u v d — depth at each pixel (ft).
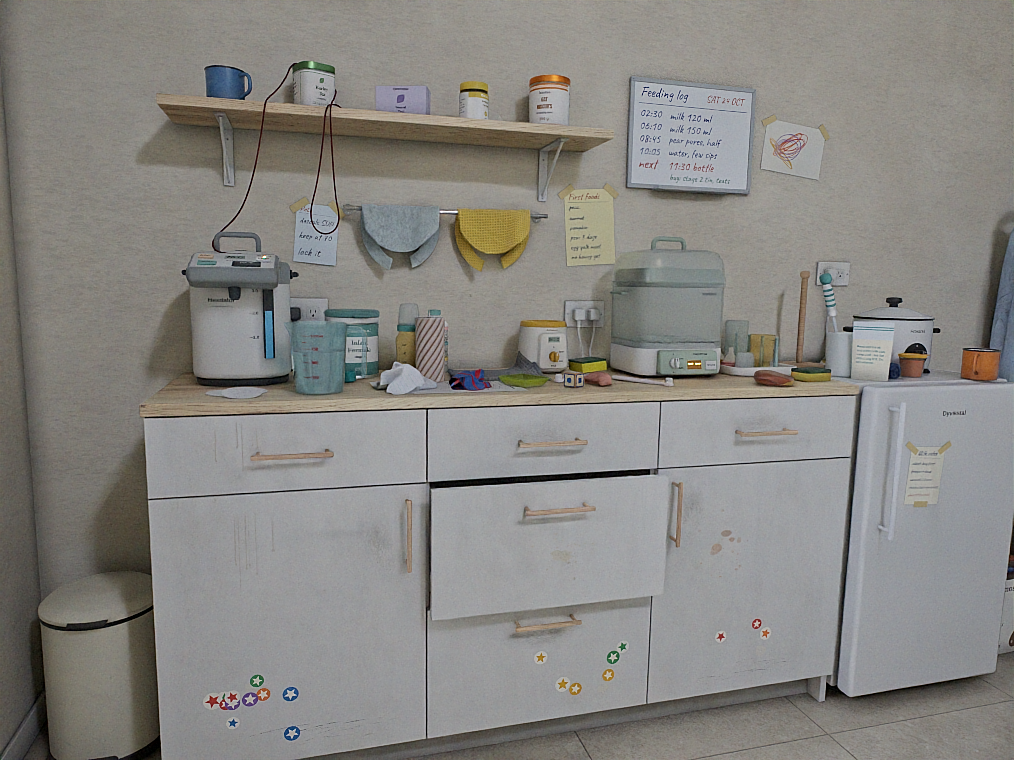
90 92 5.271
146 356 5.614
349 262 5.937
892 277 7.443
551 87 5.740
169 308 5.612
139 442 5.684
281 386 5.028
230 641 4.555
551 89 5.742
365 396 4.647
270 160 5.667
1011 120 7.588
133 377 5.609
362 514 4.677
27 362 5.396
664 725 5.673
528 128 5.532
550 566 4.899
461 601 4.755
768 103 6.786
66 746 4.967
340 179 5.829
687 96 6.517
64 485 5.579
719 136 6.657
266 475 4.477
